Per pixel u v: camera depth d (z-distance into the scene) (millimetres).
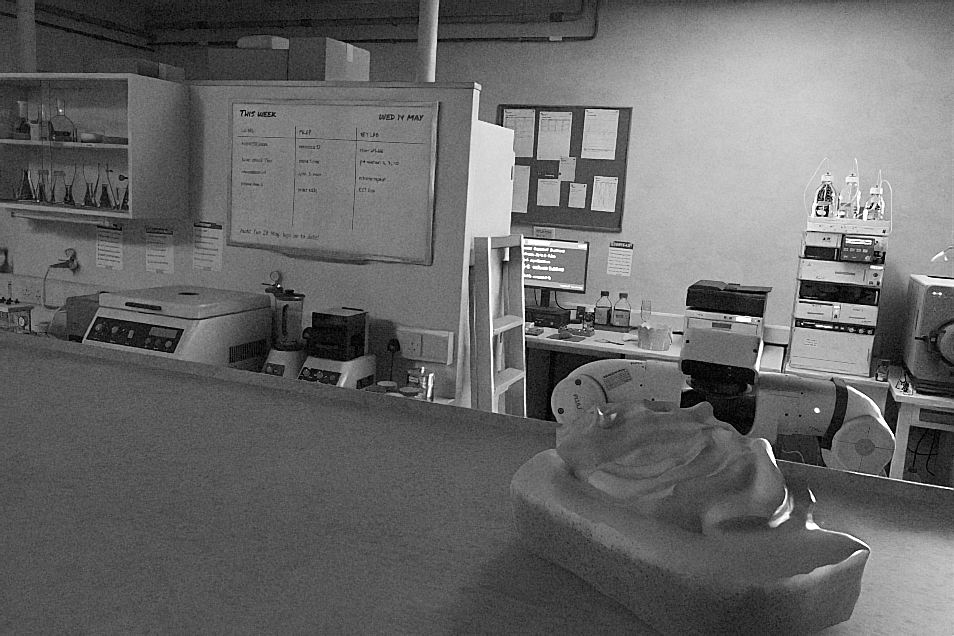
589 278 5133
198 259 3471
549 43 5044
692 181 4823
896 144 4397
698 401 1383
